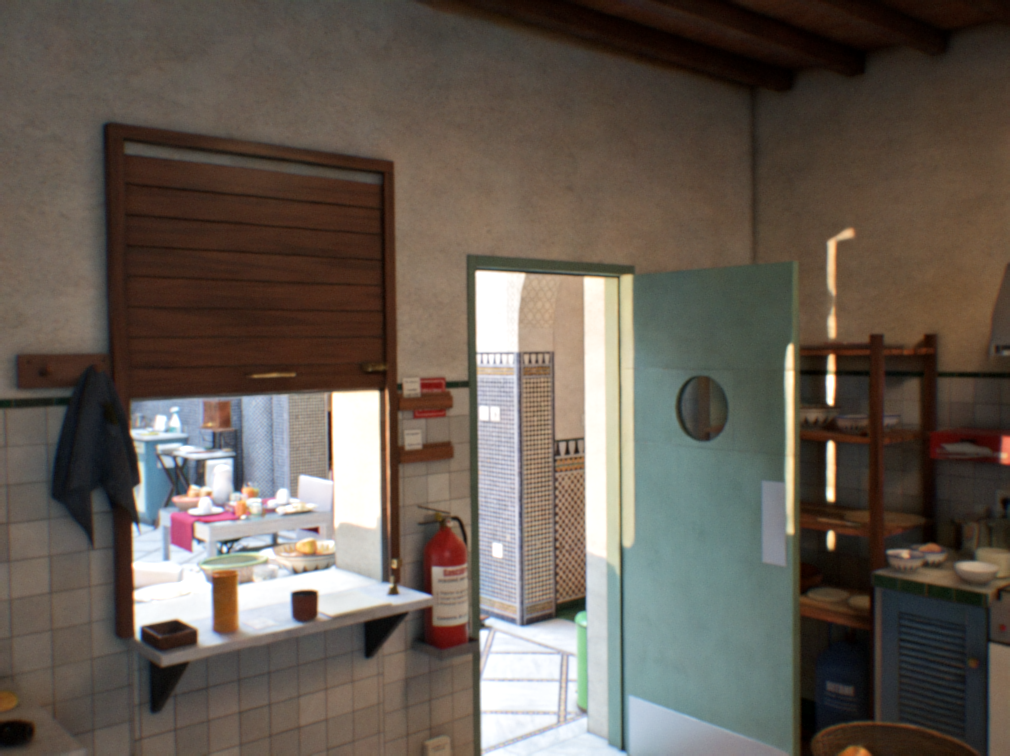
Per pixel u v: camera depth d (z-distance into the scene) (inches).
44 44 102.03
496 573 246.50
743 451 142.56
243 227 115.60
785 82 175.88
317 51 123.09
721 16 140.26
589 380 171.33
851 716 154.93
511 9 133.56
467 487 139.98
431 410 135.34
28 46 101.02
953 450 145.50
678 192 169.88
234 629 108.98
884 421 157.45
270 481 365.24
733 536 144.32
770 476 139.11
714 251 176.78
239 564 138.07
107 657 107.18
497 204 142.94
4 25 99.51
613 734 167.26
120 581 106.15
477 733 141.90
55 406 103.22
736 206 180.88
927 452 158.47
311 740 124.01
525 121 146.27
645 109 163.88
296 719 122.56
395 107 130.94
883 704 141.13
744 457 142.42
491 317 245.26
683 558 151.68
